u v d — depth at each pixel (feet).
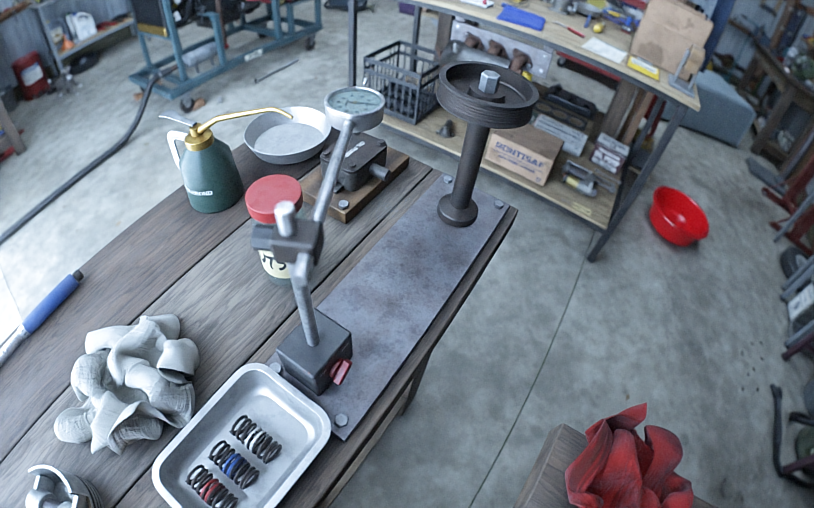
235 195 1.808
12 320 4.148
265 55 9.360
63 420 0.998
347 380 1.290
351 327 1.417
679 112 3.348
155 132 7.005
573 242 5.678
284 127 2.180
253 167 2.015
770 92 10.177
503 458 3.700
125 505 0.967
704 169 7.600
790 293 4.985
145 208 5.644
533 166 5.218
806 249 6.081
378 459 3.663
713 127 8.466
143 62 9.396
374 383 1.289
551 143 5.254
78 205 5.640
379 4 12.774
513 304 4.918
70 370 1.229
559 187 5.359
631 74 3.376
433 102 6.608
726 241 6.041
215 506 1.015
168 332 1.316
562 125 6.201
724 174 7.627
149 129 7.080
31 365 1.208
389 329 1.421
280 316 1.470
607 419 1.228
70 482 0.852
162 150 6.616
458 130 6.074
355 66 5.727
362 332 1.407
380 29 10.873
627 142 5.914
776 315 4.962
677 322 4.830
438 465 3.647
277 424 1.206
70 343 1.299
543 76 4.448
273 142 2.082
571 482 1.068
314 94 7.984
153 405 1.066
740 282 5.398
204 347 1.362
